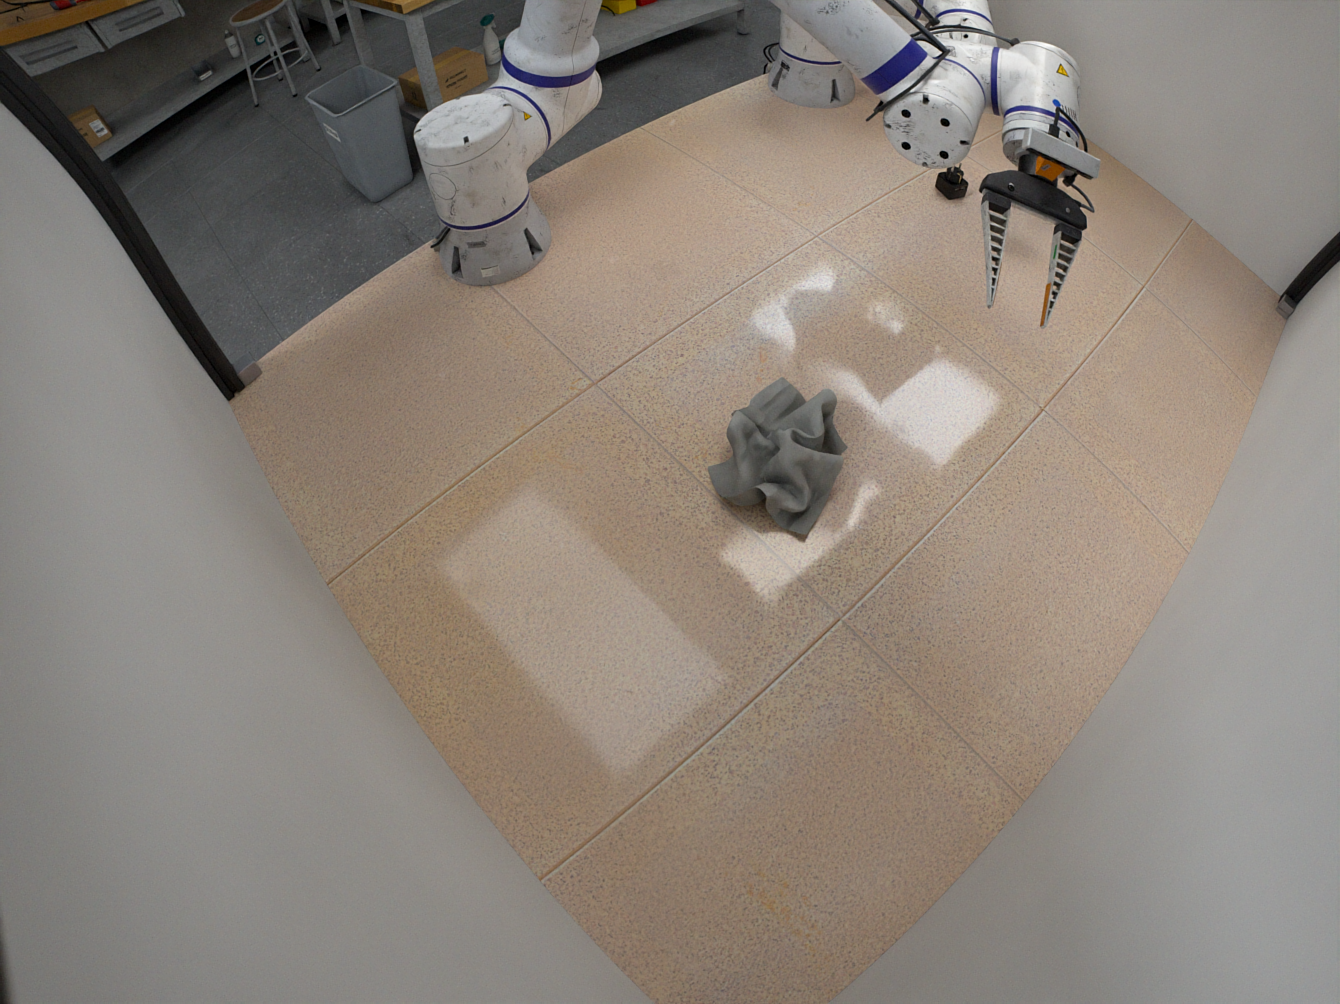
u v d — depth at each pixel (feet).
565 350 3.624
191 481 1.807
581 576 3.074
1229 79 3.328
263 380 3.646
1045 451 3.293
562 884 2.507
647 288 3.802
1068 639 2.865
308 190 8.827
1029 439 3.326
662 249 3.939
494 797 2.663
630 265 3.887
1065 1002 0.987
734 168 4.280
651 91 9.418
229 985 0.505
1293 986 0.625
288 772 1.154
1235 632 1.681
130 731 0.685
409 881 1.304
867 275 3.823
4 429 0.740
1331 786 0.794
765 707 2.803
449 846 1.804
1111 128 4.383
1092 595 2.949
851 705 2.792
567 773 2.705
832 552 3.091
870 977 2.174
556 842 2.582
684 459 3.315
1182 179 4.114
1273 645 1.333
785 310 3.708
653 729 2.777
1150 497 3.163
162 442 1.695
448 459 3.355
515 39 3.156
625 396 3.482
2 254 1.053
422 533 3.184
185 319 3.036
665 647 2.926
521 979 1.372
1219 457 3.264
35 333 1.017
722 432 3.375
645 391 3.492
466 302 3.811
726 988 2.304
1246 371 3.561
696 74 9.647
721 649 2.916
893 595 2.994
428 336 3.711
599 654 2.919
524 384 3.536
